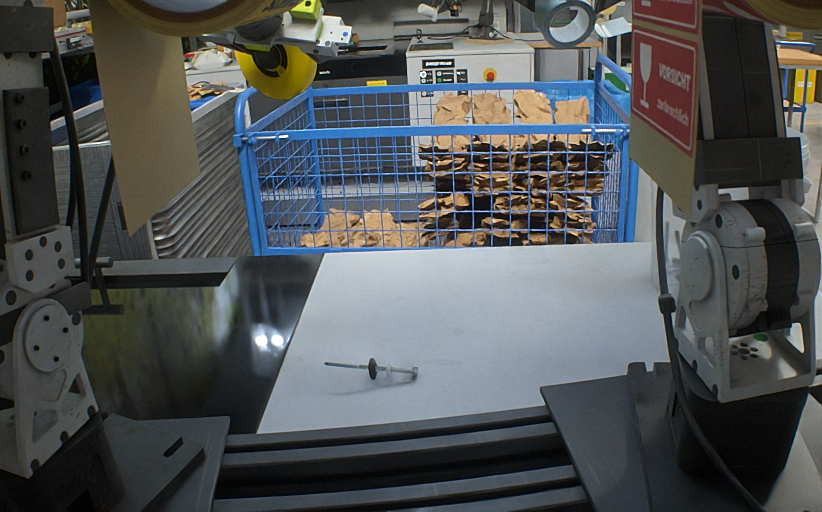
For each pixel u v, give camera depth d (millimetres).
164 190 339
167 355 737
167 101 343
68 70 4049
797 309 378
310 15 679
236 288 867
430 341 716
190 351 721
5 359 339
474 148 1789
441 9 3314
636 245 919
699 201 394
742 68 390
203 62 3400
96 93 3685
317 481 497
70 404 391
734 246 368
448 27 4205
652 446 448
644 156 342
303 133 1744
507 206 1822
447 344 708
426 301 803
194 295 881
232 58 3713
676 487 406
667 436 456
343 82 3409
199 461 473
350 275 884
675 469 423
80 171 383
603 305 764
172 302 864
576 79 6975
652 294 780
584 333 709
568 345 689
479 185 1810
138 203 307
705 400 391
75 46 3107
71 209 429
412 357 688
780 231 368
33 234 360
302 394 636
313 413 607
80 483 388
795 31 7028
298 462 485
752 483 398
